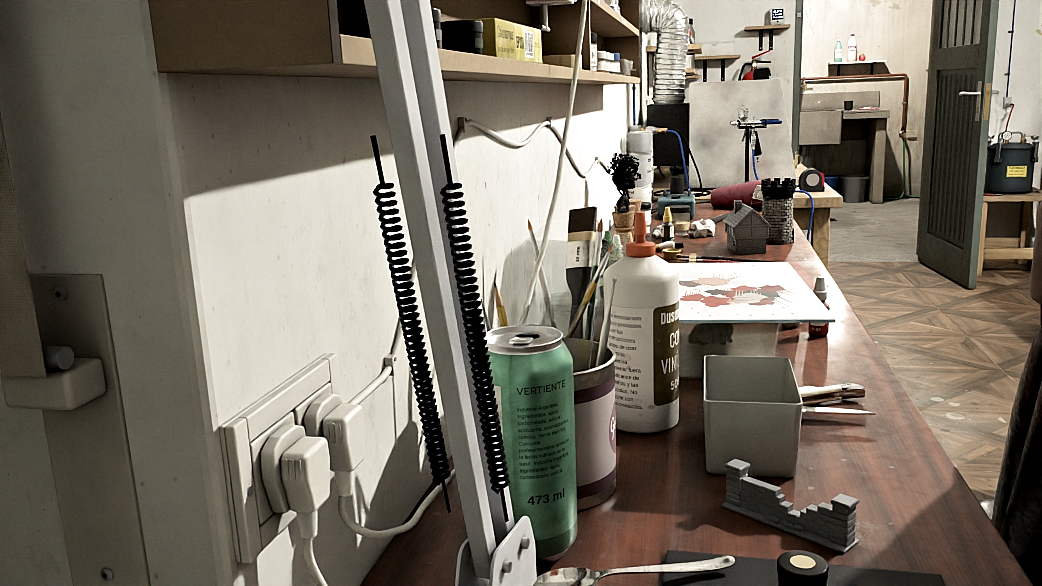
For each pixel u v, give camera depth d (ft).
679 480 2.295
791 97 17.306
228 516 1.358
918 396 10.076
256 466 1.383
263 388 1.461
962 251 15.209
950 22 15.739
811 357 3.280
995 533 1.964
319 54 1.113
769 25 16.627
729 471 2.120
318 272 1.664
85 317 1.293
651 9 9.101
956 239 15.602
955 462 8.308
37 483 1.398
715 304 3.002
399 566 1.927
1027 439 2.455
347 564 1.811
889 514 2.070
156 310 1.276
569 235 3.100
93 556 1.396
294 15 1.108
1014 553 2.584
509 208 3.269
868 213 24.176
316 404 1.558
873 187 25.926
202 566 1.368
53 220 1.277
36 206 1.277
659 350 2.547
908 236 20.380
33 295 1.303
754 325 3.750
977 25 14.575
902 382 10.563
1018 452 2.612
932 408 9.692
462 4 2.564
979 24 14.495
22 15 1.210
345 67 1.246
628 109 8.133
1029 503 2.466
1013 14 16.142
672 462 2.407
